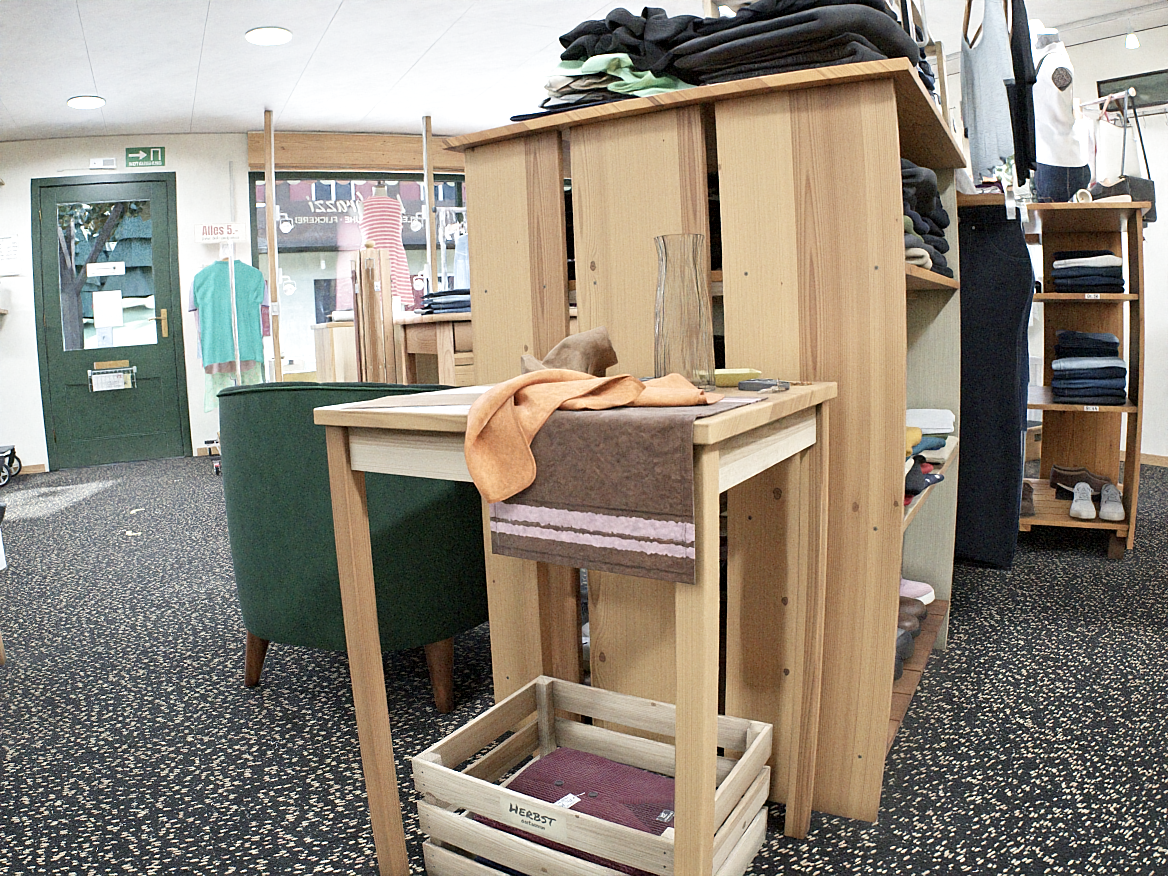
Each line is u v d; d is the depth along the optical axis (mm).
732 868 1058
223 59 4051
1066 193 2623
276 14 3524
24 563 2878
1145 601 1968
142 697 1749
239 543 1700
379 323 3413
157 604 2431
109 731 1567
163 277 5518
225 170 5639
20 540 3249
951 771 1317
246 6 3374
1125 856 965
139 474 4997
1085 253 2632
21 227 4981
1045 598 2111
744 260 1212
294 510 1610
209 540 3254
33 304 5086
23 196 4960
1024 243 1735
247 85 4570
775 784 1293
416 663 1980
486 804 1041
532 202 1414
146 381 5546
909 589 1811
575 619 1483
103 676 1856
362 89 4917
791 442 1000
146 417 5569
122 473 5058
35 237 5030
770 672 1276
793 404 937
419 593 1655
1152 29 3392
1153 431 3785
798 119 1131
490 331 1505
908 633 1524
